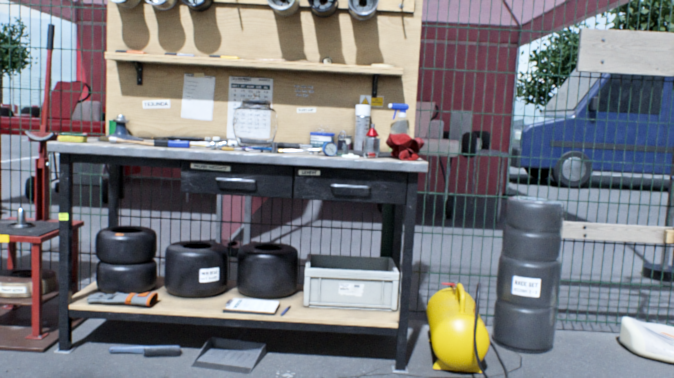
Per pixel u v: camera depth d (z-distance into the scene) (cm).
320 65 284.4
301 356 265.8
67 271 252.6
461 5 817.5
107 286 269.2
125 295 259.4
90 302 256.1
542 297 279.4
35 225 279.9
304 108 299.5
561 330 318.8
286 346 276.3
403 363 254.8
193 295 271.1
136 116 301.2
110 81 299.5
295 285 285.1
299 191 247.5
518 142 1102.8
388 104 298.8
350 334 296.1
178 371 243.8
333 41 295.8
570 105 1118.6
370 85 297.9
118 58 285.4
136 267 270.9
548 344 284.5
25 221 278.4
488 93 880.2
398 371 254.1
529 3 753.5
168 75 298.8
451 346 247.3
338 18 294.6
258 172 246.9
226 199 473.0
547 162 1089.9
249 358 259.6
